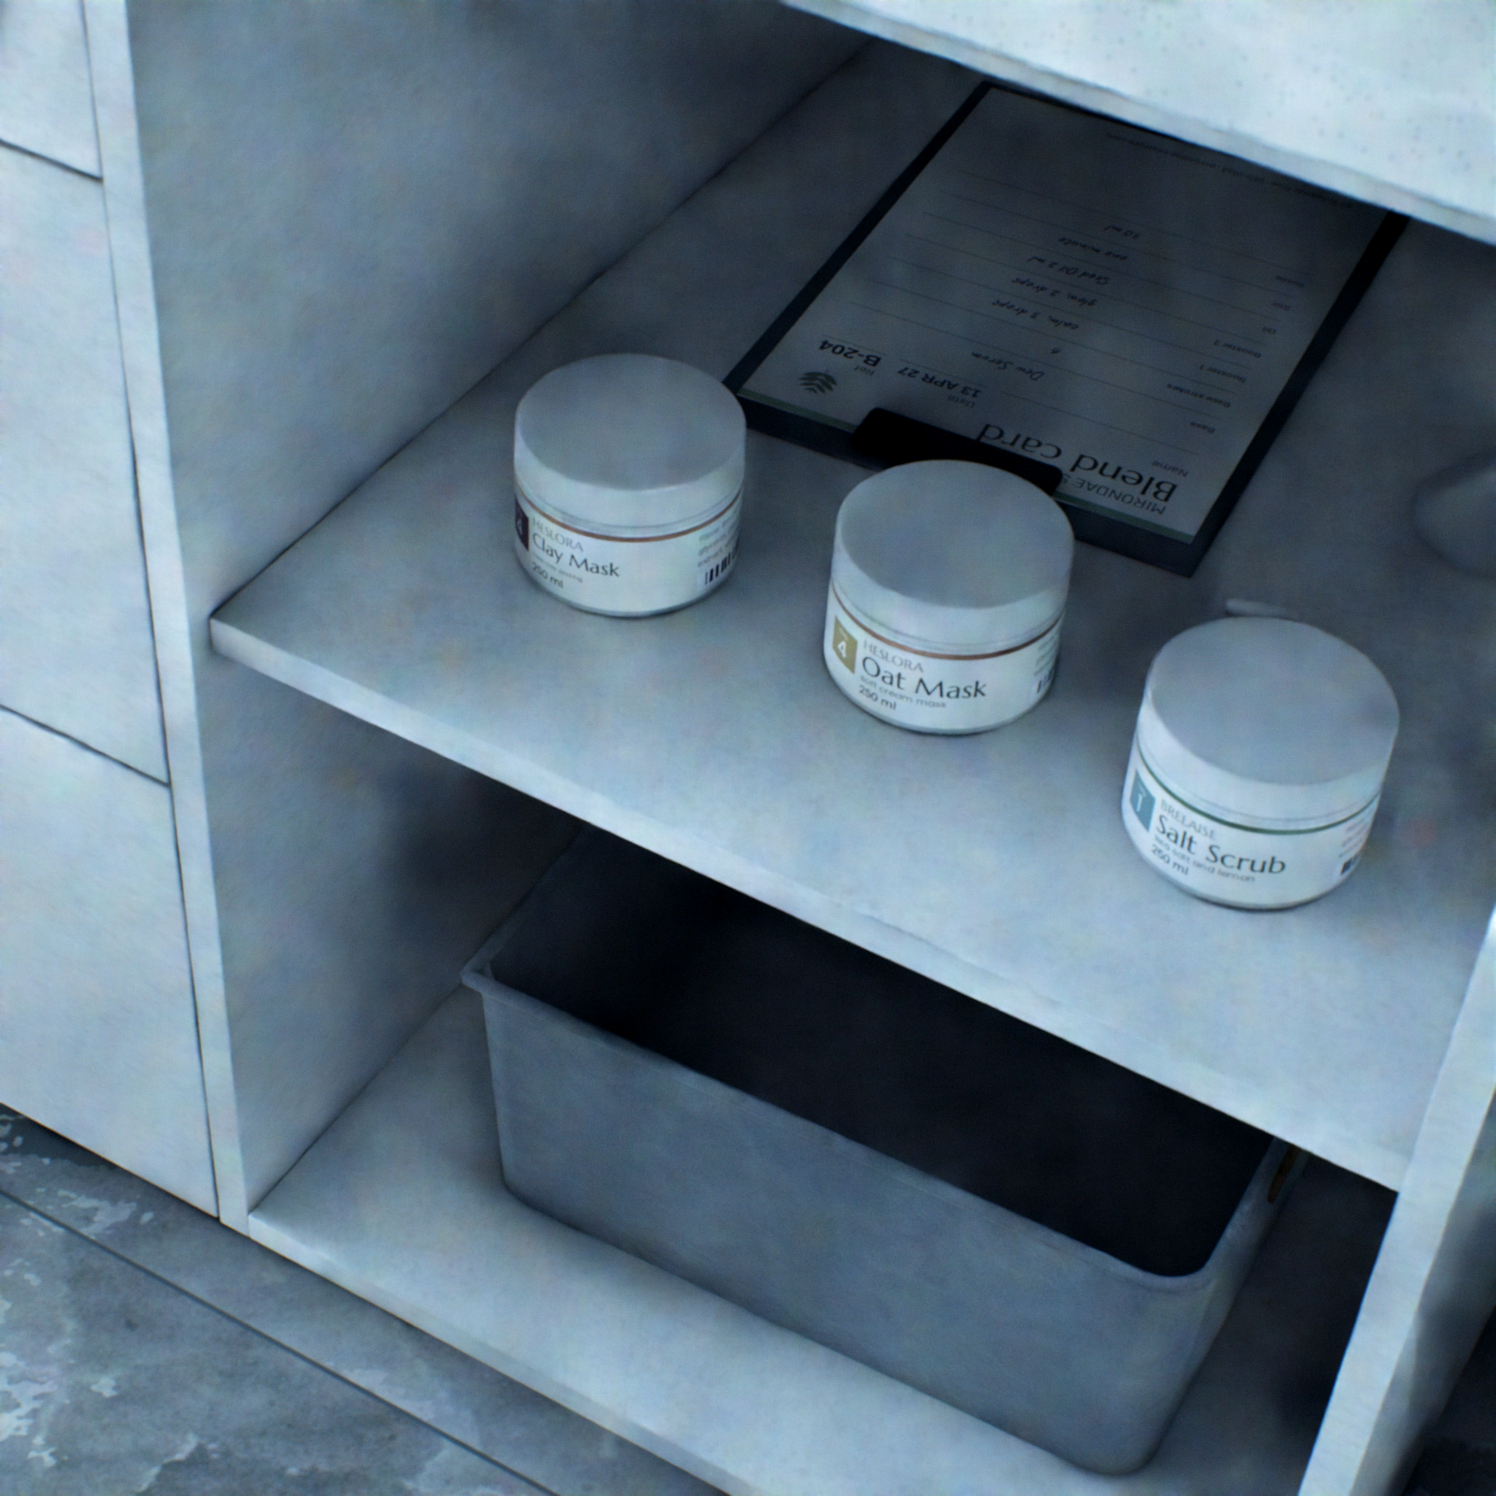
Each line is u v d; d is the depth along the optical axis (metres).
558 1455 1.474
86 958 1.358
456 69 1.177
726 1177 1.329
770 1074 1.501
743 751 1.134
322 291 1.154
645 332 1.329
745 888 1.101
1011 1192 1.454
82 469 1.138
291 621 1.174
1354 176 0.776
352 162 1.136
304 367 1.164
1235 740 1.056
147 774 1.246
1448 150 0.735
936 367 1.315
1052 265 1.379
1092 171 1.440
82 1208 1.568
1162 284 1.372
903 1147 1.471
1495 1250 1.348
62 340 1.097
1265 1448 1.360
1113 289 1.367
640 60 1.313
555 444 1.160
